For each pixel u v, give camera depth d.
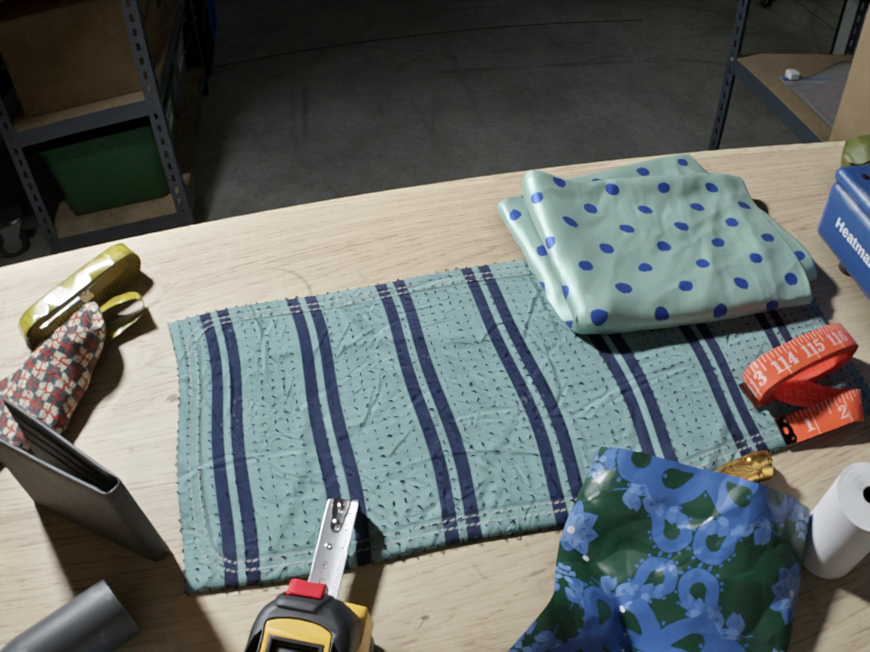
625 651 0.324
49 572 0.351
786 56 1.641
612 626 0.323
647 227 0.510
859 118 0.943
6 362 0.456
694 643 0.322
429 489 0.391
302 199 2.029
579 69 2.552
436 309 0.481
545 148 2.186
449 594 0.351
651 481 0.358
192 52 2.376
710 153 0.612
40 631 0.290
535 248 0.503
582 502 0.371
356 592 0.352
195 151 2.047
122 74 1.543
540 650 0.311
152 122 1.606
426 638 0.335
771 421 0.414
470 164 2.129
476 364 0.449
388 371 0.447
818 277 0.503
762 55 1.633
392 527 0.375
